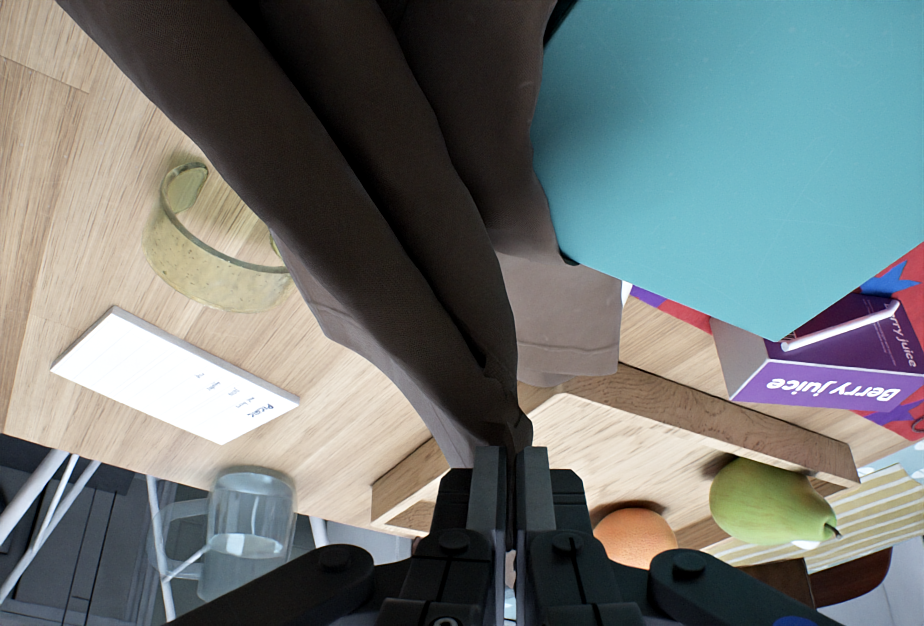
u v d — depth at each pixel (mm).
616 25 135
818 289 205
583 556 104
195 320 368
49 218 302
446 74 155
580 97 150
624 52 140
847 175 167
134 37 149
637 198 175
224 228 310
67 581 2235
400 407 444
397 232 177
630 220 181
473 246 155
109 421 464
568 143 160
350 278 150
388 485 514
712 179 169
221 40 153
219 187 290
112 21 150
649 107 152
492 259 156
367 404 441
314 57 162
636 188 172
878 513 731
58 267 331
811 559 868
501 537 115
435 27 154
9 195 290
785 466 446
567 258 194
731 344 339
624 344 387
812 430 481
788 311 214
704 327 373
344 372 410
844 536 793
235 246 320
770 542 456
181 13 151
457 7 144
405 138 156
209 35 152
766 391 328
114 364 393
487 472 136
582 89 148
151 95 157
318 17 156
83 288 345
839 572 1498
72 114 256
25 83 243
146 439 486
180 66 149
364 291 150
